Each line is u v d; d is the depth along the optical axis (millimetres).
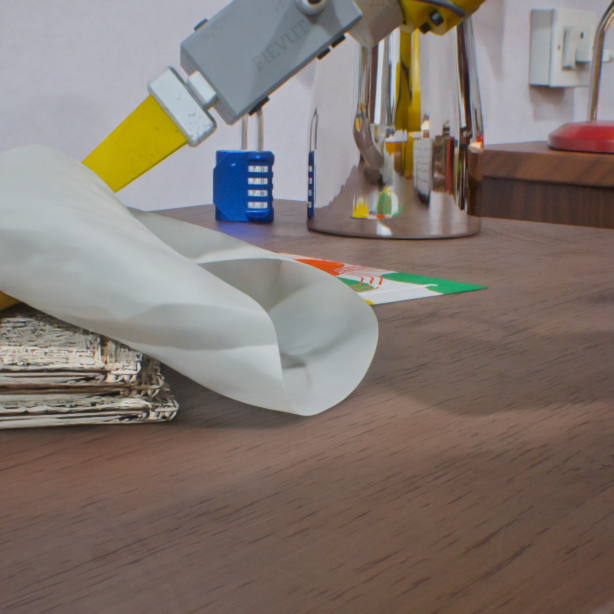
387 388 494
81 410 433
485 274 764
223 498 368
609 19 1376
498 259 823
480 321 625
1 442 417
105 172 508
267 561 322
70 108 993
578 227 995
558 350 564
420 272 766
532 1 1535
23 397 432
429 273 763
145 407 438
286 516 354
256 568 318
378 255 830
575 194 1343
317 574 314
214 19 479
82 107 1002
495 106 1498
